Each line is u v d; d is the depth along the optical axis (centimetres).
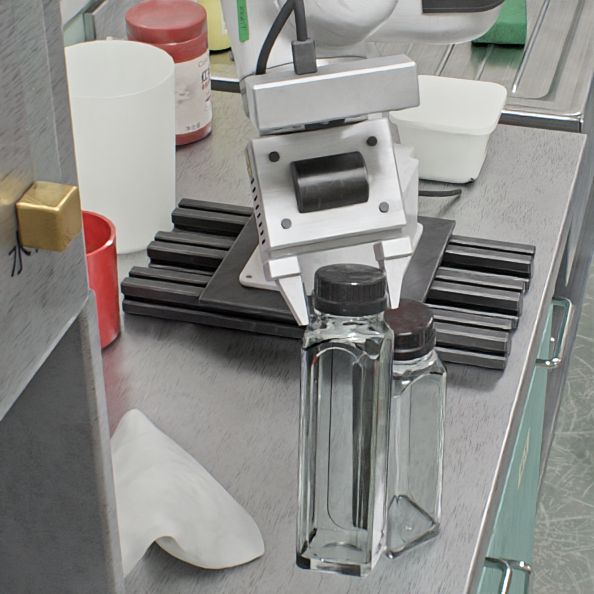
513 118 162.6
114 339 124.8
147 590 100.3
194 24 148.7
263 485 109.5
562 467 236.0
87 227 124.2
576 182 149.6
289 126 80.7
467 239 133.4
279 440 113.9
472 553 103.8
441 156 146.2
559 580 214.7
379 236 89.4
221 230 136.8
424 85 150.7
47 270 72.2
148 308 127.1
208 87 154.1
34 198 67.9
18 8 65.6
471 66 173.5
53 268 72.9
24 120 67.6
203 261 130.8
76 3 164.6
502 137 157.0
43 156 70.1
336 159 87.2
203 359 122.6
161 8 151.9
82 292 76.8
